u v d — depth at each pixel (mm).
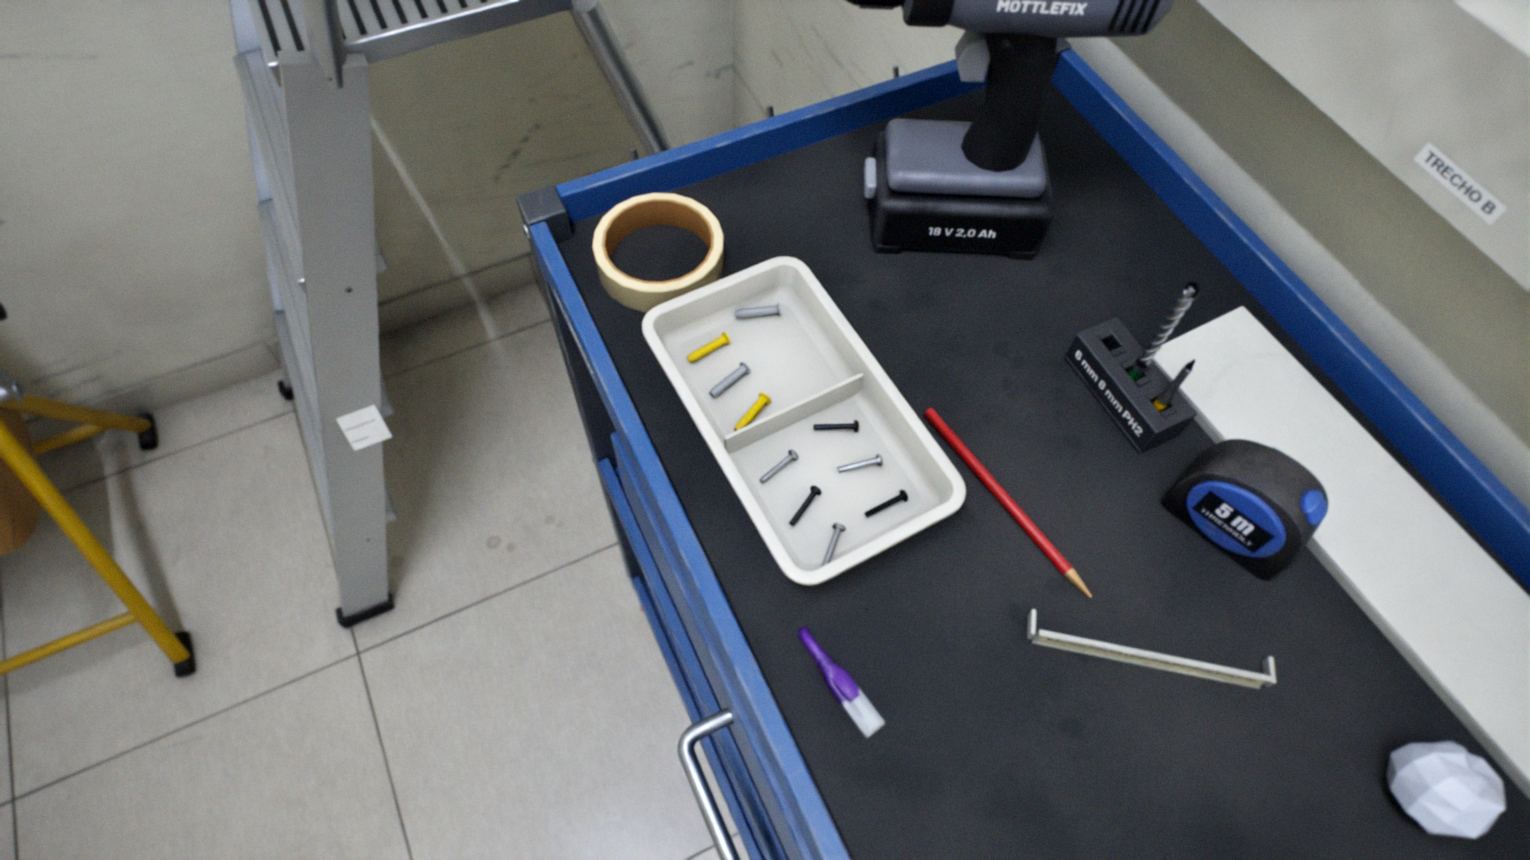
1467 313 519
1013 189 589
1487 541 532
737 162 671
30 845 1158
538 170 1451
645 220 636
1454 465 534
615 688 1275
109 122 1097
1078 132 702
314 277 821
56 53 1012
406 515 1403
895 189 594
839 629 496
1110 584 512
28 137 1070
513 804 1195
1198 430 566
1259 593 512
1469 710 471
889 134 607
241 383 1519
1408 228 532
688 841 1177
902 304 612
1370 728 475
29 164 1094
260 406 1497
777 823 511
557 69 1317
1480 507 528
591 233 638
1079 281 625
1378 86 468
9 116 1042
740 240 638
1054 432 563
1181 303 492
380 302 1525
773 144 673
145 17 1023
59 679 1264
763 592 505
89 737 1226
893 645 492
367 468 1059
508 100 1322
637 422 530
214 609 1320
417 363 1547
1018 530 528
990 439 559
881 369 550
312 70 678
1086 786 457
